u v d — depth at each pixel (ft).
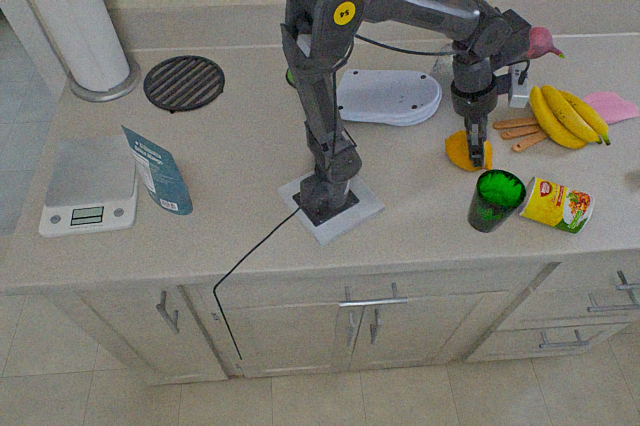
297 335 3.857
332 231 2.693
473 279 3.112
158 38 3.590
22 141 7.087
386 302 2.974
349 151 2.287
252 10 3.455
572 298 3.550
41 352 5.294
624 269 3.163
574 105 3.050
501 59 2.381
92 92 3.328
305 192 2.624
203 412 4.964
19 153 6.951
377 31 3.685
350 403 5.039
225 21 3.513
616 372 5.272
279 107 3.331
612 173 3.036
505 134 3.175
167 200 2.672
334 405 5.025
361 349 4.226
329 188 2.586
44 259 2.615
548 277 3.179
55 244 2.670
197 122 3.234
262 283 2.919
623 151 3.146
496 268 2.994
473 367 5.278
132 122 3.224
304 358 4.414
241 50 3.686
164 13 3.422
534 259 2.737
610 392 5.148
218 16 3.474
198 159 3.046
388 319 3.703
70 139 3.034
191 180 2.947
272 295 3.083
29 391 5.055
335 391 5.107
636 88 3.508
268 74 3.530
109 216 2.726
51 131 3.164
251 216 2.801
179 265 2.608
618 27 3.826
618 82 3.543
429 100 3.087
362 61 3.634
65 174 2.871
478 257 2.671
